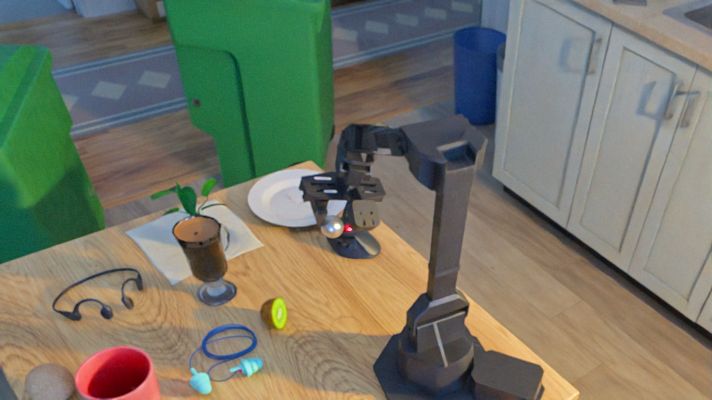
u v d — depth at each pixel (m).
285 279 1.239
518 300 2.374
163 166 2.674
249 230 1.319
